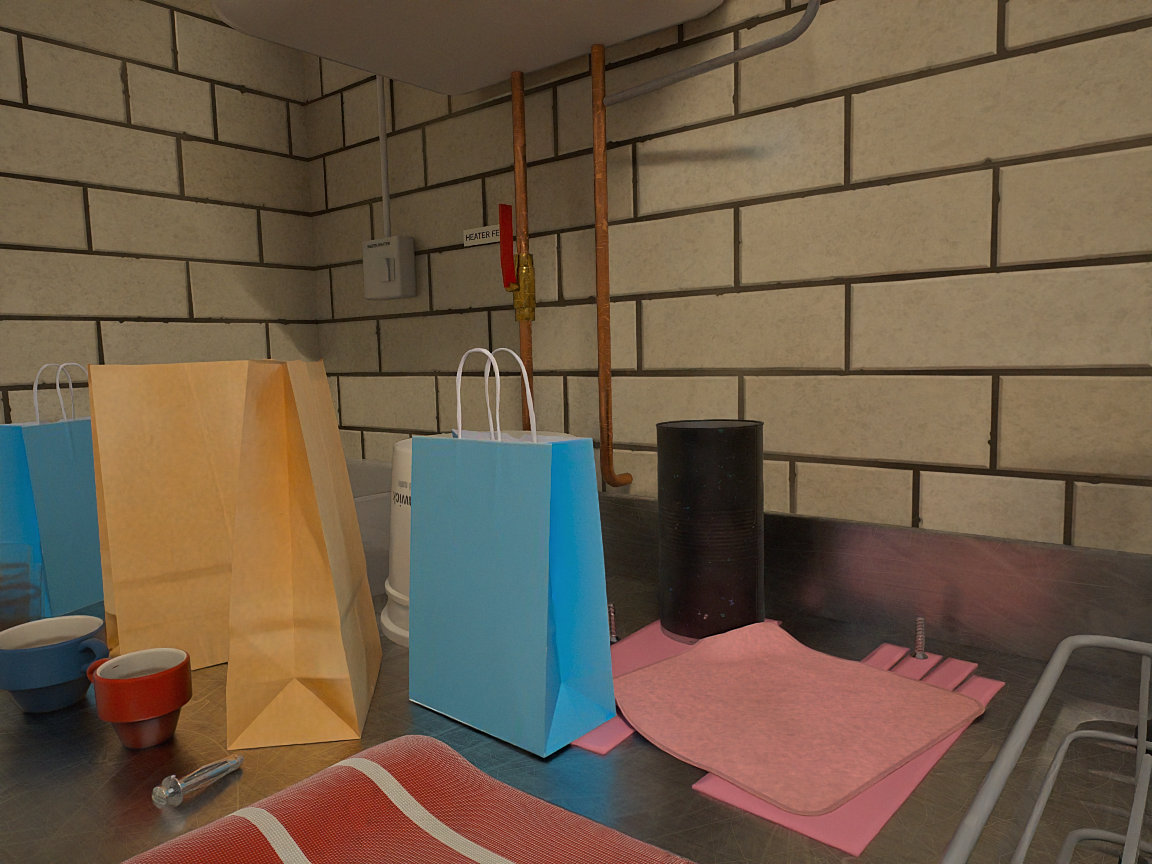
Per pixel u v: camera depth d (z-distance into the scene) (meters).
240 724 0.560
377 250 1.160
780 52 0.784
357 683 0.586
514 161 0.945
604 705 0.583
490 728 0.566
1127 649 0.397
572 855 0.422
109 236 1.080
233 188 1.210
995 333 0.688
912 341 0.732
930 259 0.715
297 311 1.302
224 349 1.211
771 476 0.835
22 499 0.876
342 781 0.469
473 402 1.111
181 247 1.154
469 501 0.578
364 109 1.200
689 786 0.496
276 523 0.571
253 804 0.455
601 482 0.980
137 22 1.094
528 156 1.004
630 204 0.913
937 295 0.714
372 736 0.572
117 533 0.673
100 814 0.482
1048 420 0.669
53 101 1.022
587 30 0.817
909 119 0.715
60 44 1.025
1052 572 0.664
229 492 0.726
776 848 0.432
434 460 0.604
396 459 0.771
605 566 0.968
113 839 0.456
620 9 0.769
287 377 0.552
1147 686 0.394
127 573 0.676
